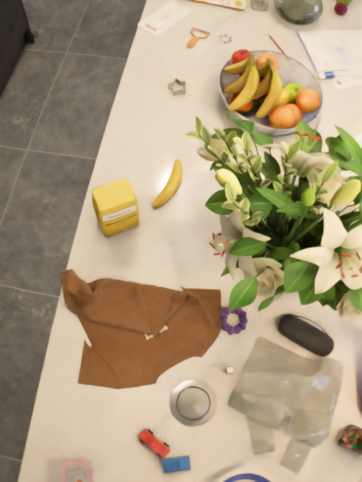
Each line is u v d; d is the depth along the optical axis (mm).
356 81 1334
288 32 1414
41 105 2370
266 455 895
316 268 742
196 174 1168
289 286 672
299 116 1180
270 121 1153
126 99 1262
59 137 2285
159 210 1122
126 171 1164
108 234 1062
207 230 1105
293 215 660
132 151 1190
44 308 1923
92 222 1103
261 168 745
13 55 2420
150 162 1178
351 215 810
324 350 957
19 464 1650
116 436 904
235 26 1412
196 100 1269
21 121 2323
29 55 2528
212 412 929
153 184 1151
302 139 782
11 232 2061
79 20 2663
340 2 1433
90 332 992
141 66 1318
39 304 1929
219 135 660
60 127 2311
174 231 1101
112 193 946
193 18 1420
